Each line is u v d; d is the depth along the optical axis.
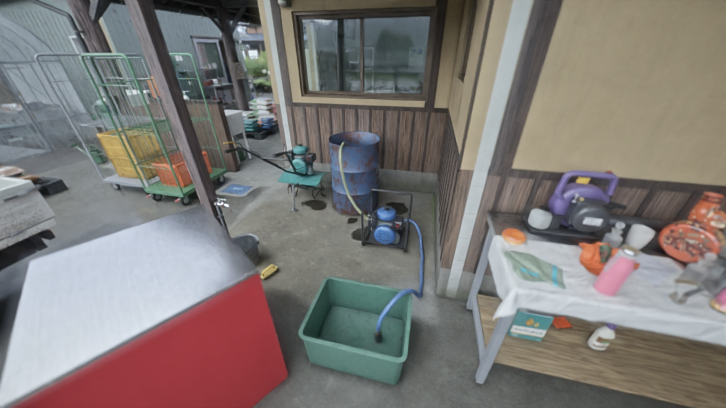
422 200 3.372
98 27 3.647
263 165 4.434
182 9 5.463
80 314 0.909
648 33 1.053
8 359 0.776
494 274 1.288
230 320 1.092
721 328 0.918
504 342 1.533
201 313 0.985
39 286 1.019
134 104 3.042
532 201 1.500
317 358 1.551
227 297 1.041
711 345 1.513
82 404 0.809
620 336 1.563
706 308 0.973
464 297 2.002
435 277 2.204
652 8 1.016
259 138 5.722
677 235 1.179
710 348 1.498
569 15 1.082
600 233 1.377
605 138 1.267
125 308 0.930
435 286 2.121
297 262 2.385
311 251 2.516
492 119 1.344
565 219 1.325
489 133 1.381
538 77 1.206
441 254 1.945
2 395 0.695
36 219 1.790
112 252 1.191
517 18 1.126
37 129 4.885
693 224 1.136
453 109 2.372
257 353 1.280
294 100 3.359
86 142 5.609
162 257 1.161
